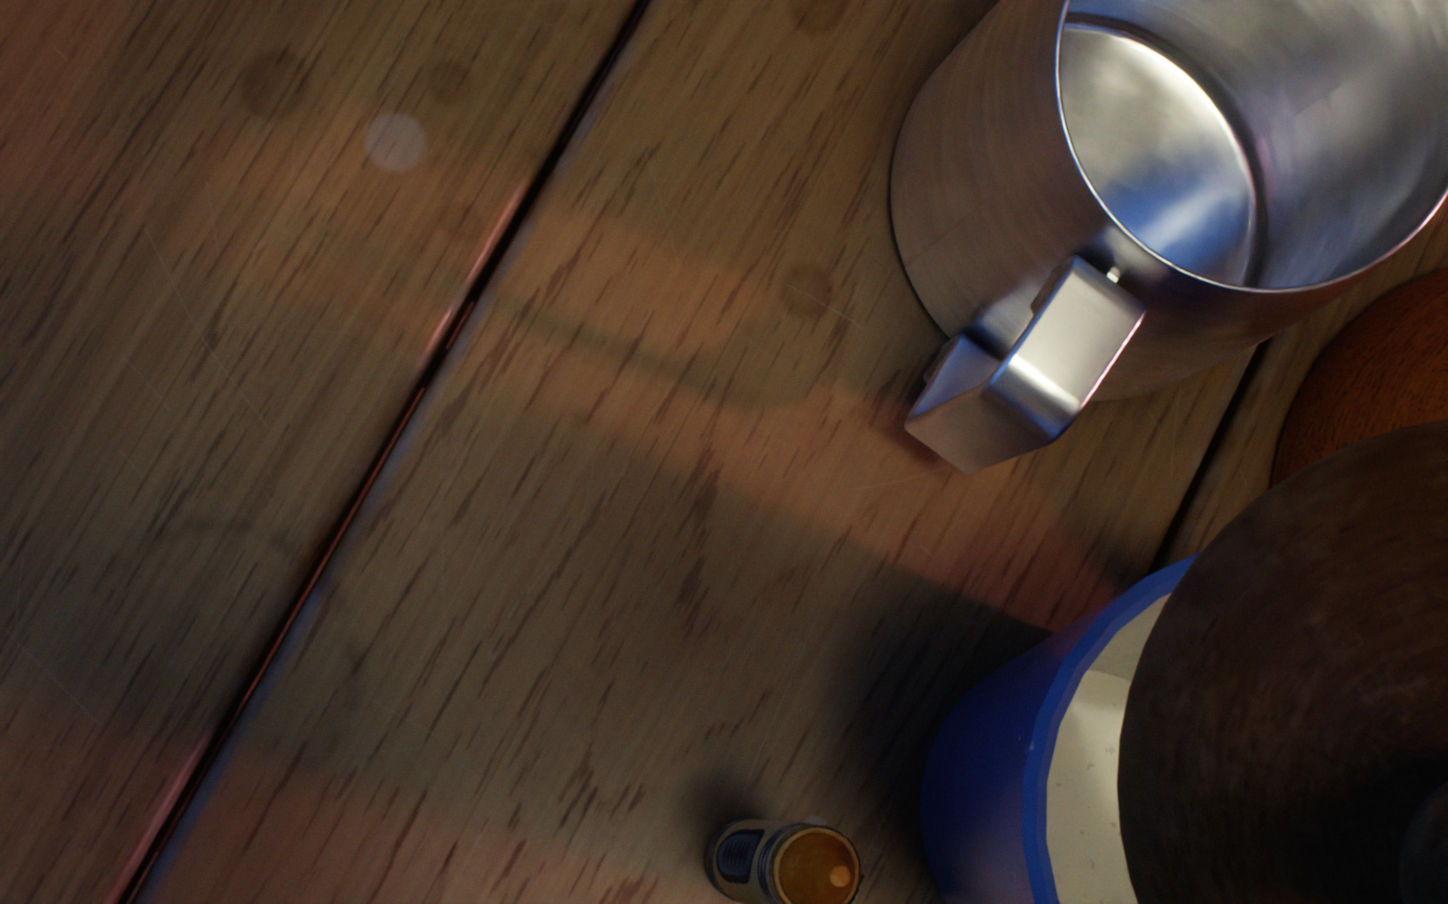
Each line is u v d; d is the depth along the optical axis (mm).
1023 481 470
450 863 437
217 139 448
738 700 452
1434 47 407
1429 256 495
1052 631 467
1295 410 479
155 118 446
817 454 462
